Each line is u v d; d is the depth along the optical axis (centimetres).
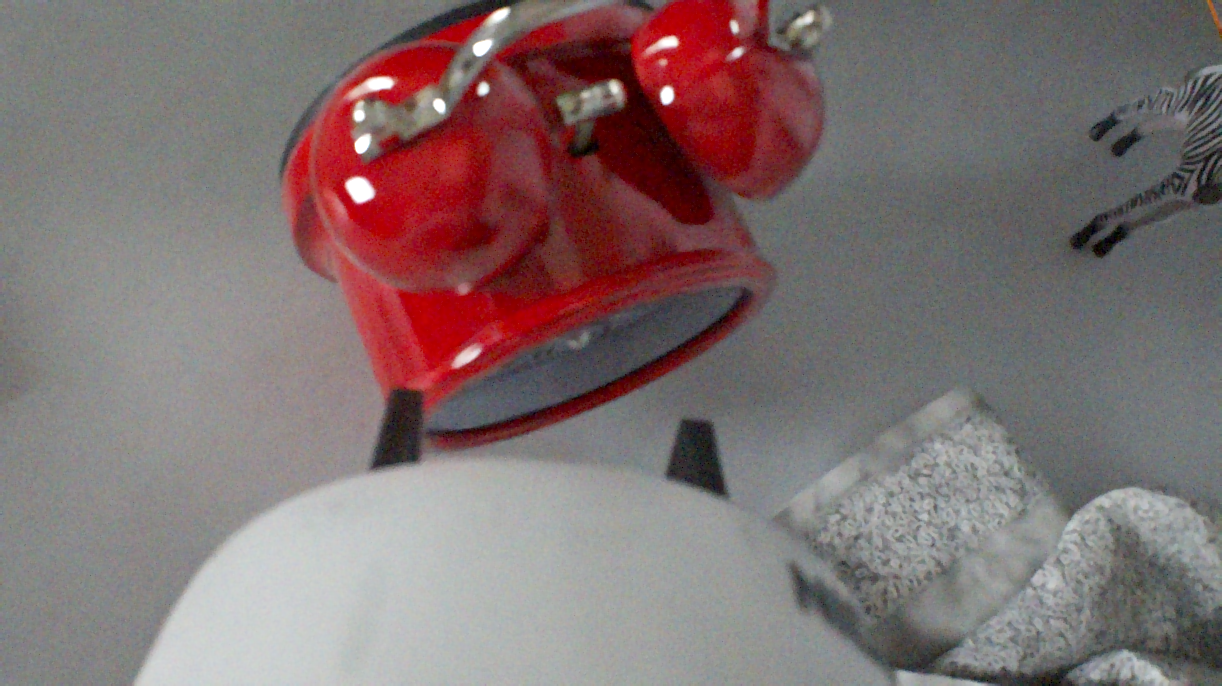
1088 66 30.5
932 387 25.2
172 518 18.9
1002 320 26.5
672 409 22.8
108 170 20.4
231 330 20.3
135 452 19.0
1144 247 29.0
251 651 6.6
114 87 21.0
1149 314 28.2
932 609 21.9
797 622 7.4
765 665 6.8
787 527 22.3
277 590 7.1
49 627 17.7
